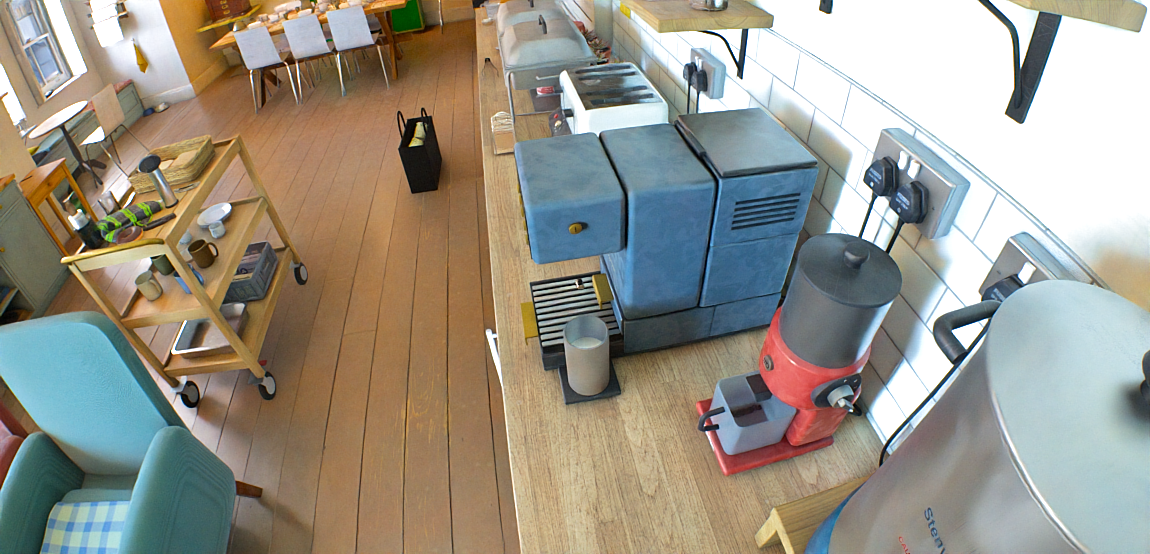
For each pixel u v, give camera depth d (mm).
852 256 518
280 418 1828
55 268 2432
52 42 3787
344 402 1891
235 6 5121
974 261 517
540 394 861
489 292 2343
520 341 955
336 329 2197
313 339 2153
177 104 4989
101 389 1058
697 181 680
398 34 4703
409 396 1910
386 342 2129
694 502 696
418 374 1992
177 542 993
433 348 2096
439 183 3109
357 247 2655
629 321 844
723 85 1141
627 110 1255
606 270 945
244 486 1476
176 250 1379
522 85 1599
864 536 355
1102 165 332
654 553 642
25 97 3327
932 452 285
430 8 6063
